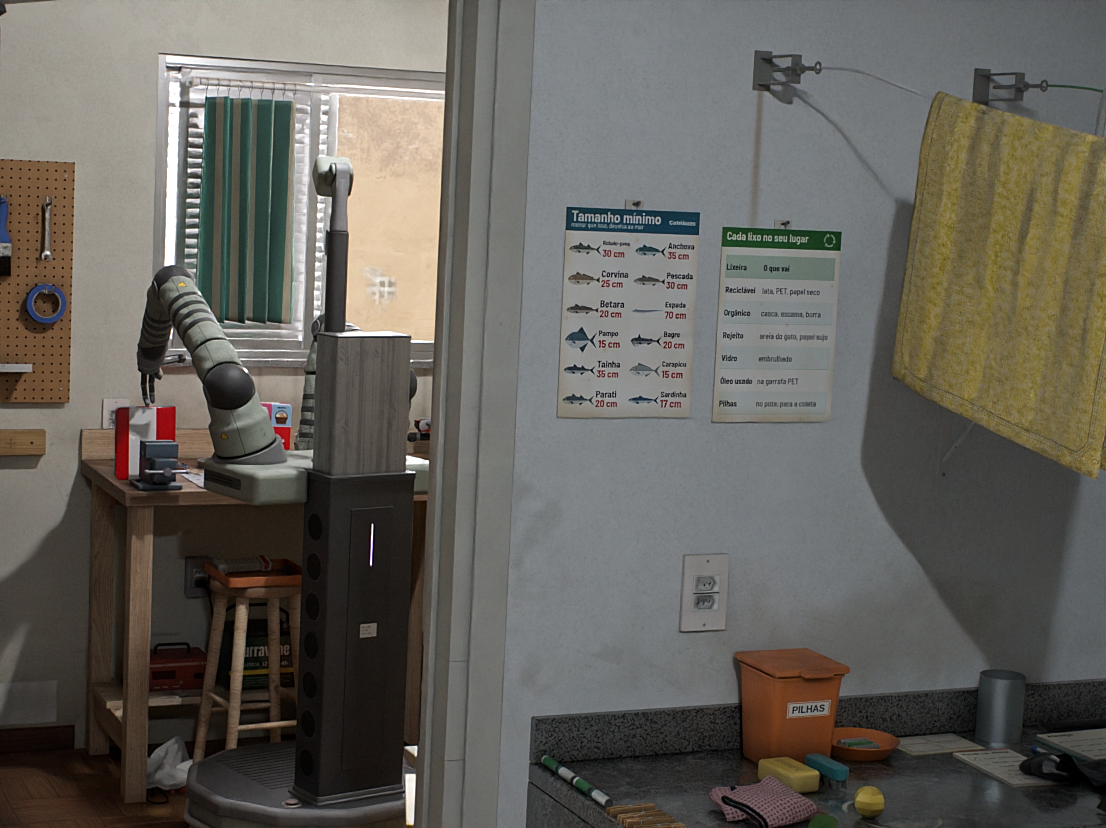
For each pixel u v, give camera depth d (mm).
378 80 6375
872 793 2907
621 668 3168
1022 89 3193
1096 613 3527
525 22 2964
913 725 3378
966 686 3435
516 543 3070
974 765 3207
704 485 3186
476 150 2969
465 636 3056
